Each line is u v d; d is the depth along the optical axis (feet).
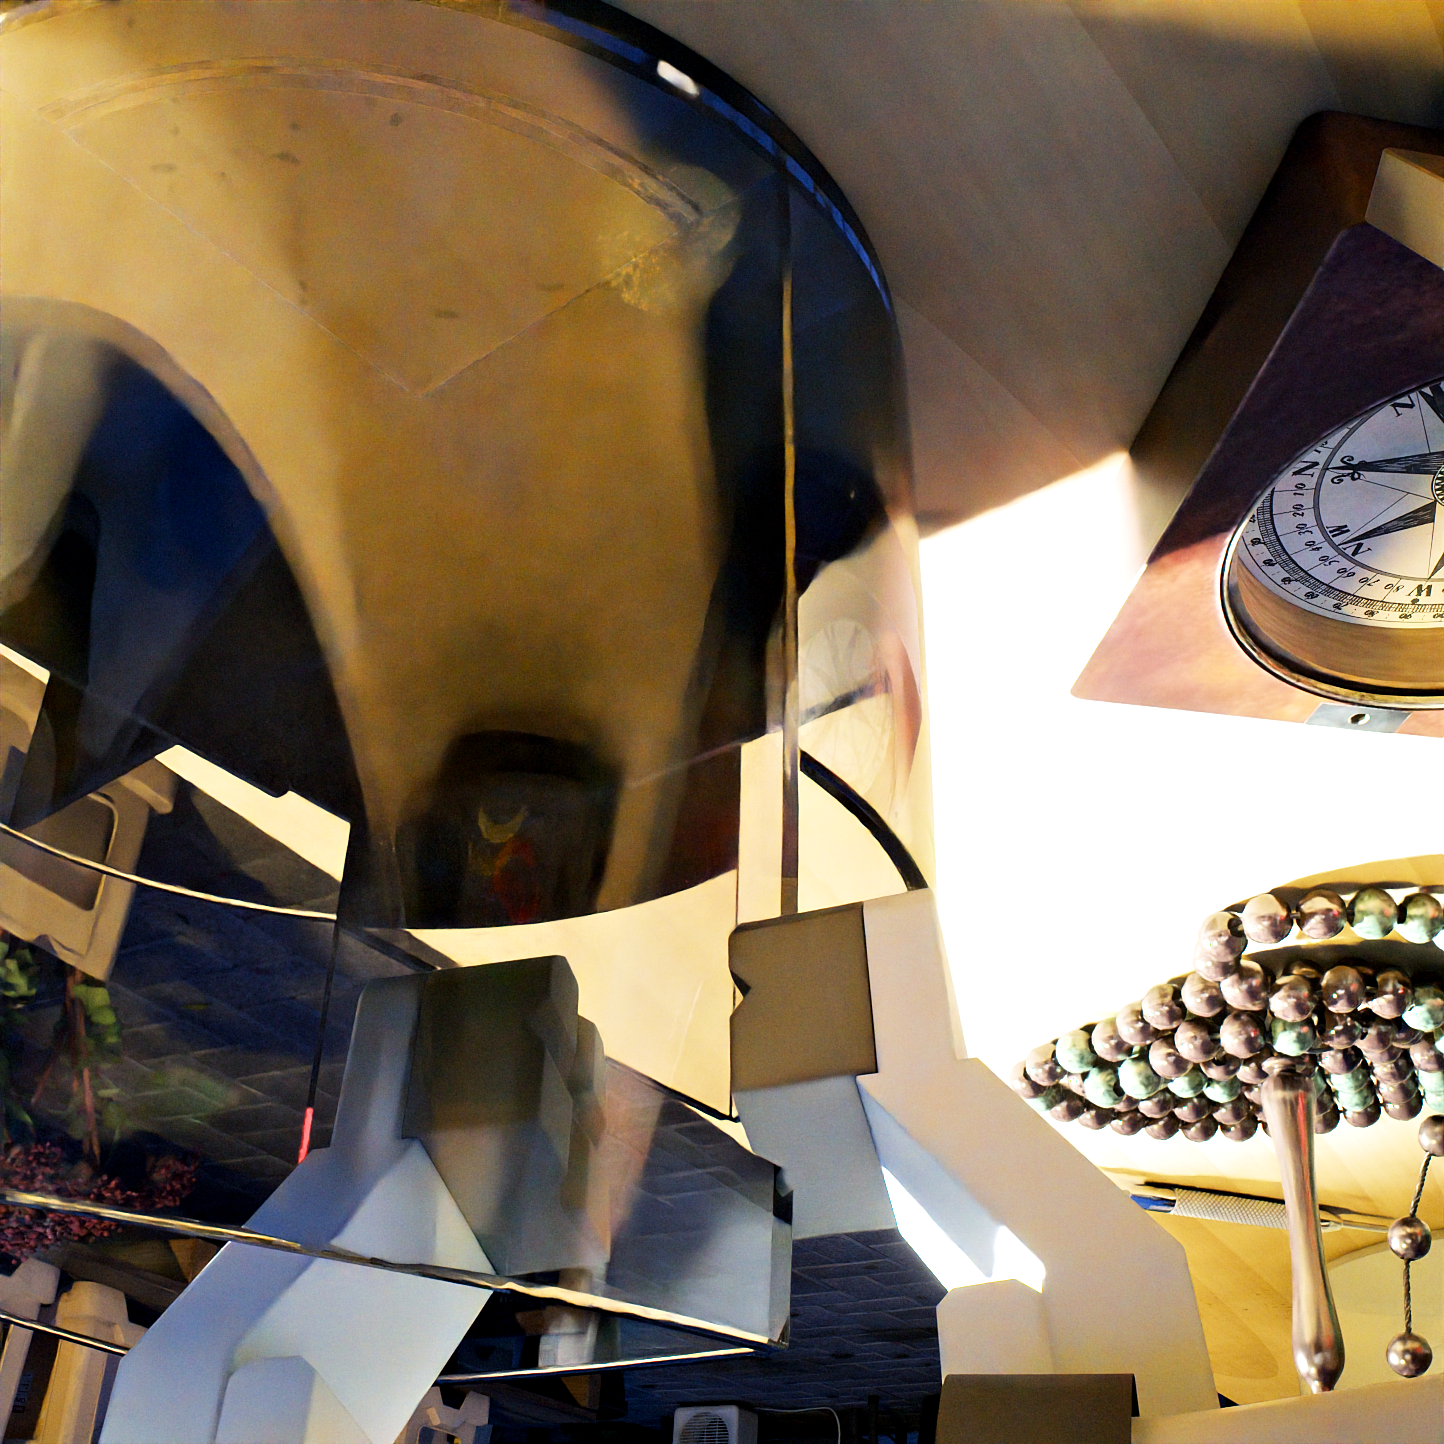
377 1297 0.359
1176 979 1.126
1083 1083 1.208
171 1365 0.327
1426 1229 1.009
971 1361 0.275
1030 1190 0.300
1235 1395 2.335
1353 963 1.062
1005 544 0.763
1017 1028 1.215
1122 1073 1.160
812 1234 0.375
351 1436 0.324
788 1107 0.349
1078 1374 0.247
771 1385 14.723
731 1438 15.255
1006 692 0.859
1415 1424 0.218
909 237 0.624
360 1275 0.354
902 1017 0.348
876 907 0.377
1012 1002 1.177
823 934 0.376
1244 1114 1.257
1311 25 0.524
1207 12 0.527
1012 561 0.772
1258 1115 1.258
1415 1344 0.970
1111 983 1.139
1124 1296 0.274
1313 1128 1.094
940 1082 0.331
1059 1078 1.211
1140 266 0.620
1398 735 0.857
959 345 0.666
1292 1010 1.037
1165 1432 0.233
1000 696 0.863
